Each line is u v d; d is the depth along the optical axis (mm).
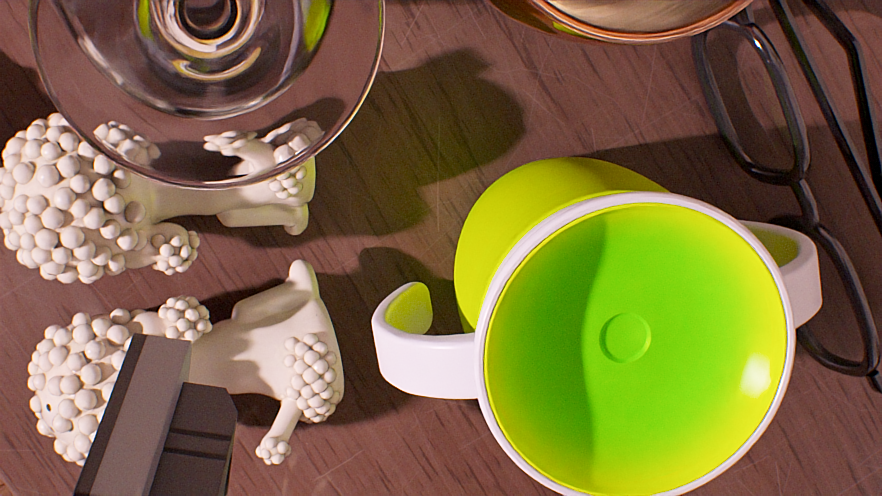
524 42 518
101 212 457
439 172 524
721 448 448
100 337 477
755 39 491
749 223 498
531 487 555
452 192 526
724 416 450
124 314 482
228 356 492
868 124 518
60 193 453
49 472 528
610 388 450
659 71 527
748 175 540
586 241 434
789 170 510
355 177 520
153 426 188
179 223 515
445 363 442
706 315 448
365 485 546
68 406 470
